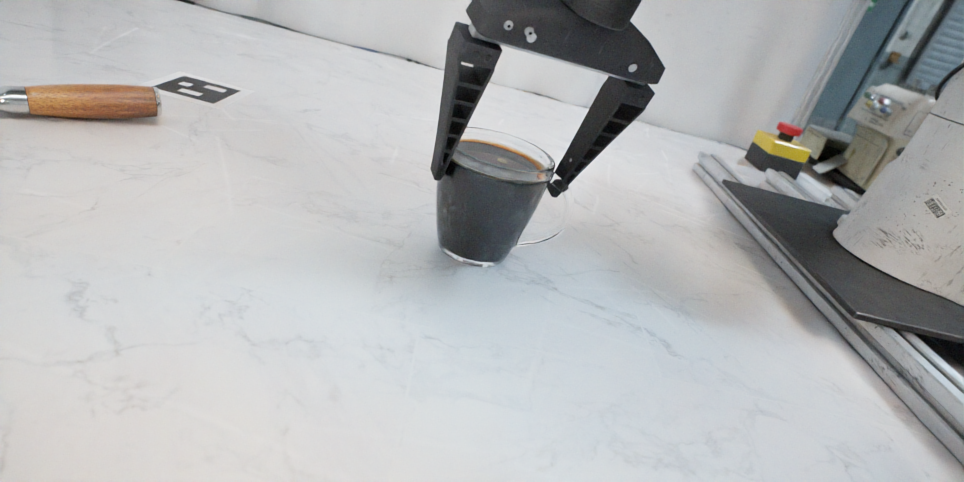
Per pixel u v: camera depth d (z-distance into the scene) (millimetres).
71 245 333
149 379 263
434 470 258
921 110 1405
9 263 307
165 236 365
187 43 763
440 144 378
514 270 442
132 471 222
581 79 1028
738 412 354
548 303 411
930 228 521
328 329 326
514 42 323
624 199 654
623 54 350
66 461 219
